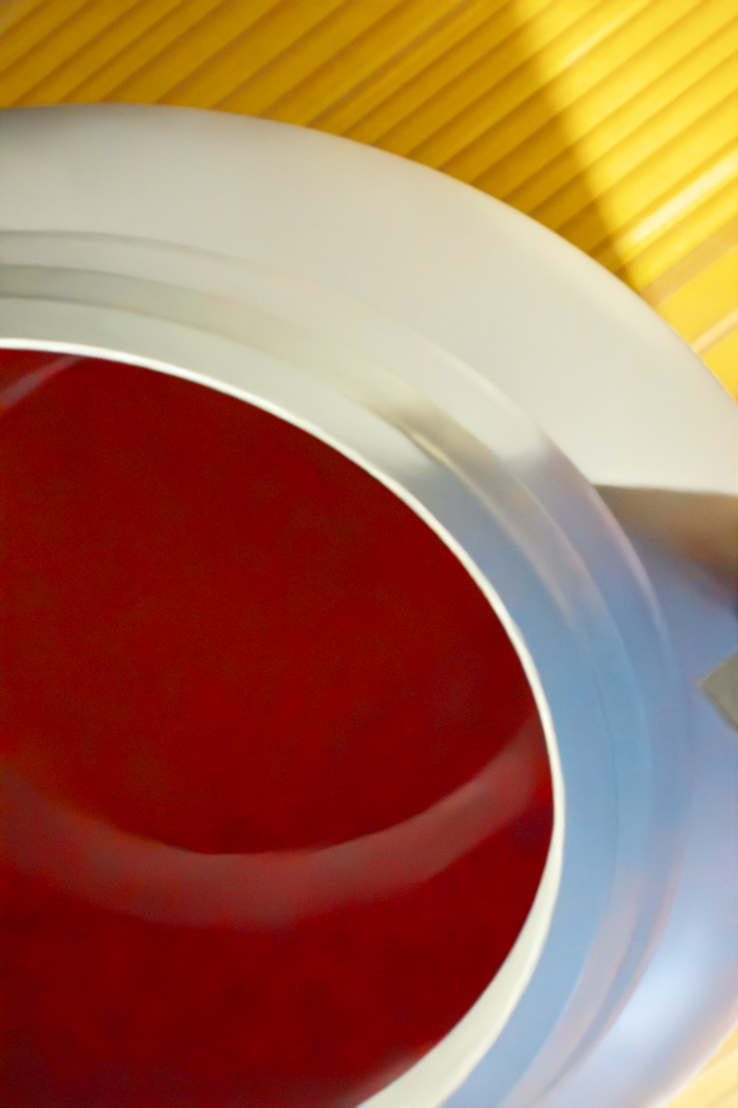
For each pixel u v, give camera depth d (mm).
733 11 280
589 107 281
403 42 282
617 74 281
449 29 281
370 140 283
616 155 282
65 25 283
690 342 283
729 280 282
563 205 282
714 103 281
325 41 282
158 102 284
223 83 283
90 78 284
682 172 281
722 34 280
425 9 281
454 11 281
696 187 282
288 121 283
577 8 280
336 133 283
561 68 281
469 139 282
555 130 282
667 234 282
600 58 281
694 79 280
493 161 282
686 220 282
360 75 282
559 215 283
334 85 282
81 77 284
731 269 282
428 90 282
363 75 282
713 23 280
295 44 282
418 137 283
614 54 281
